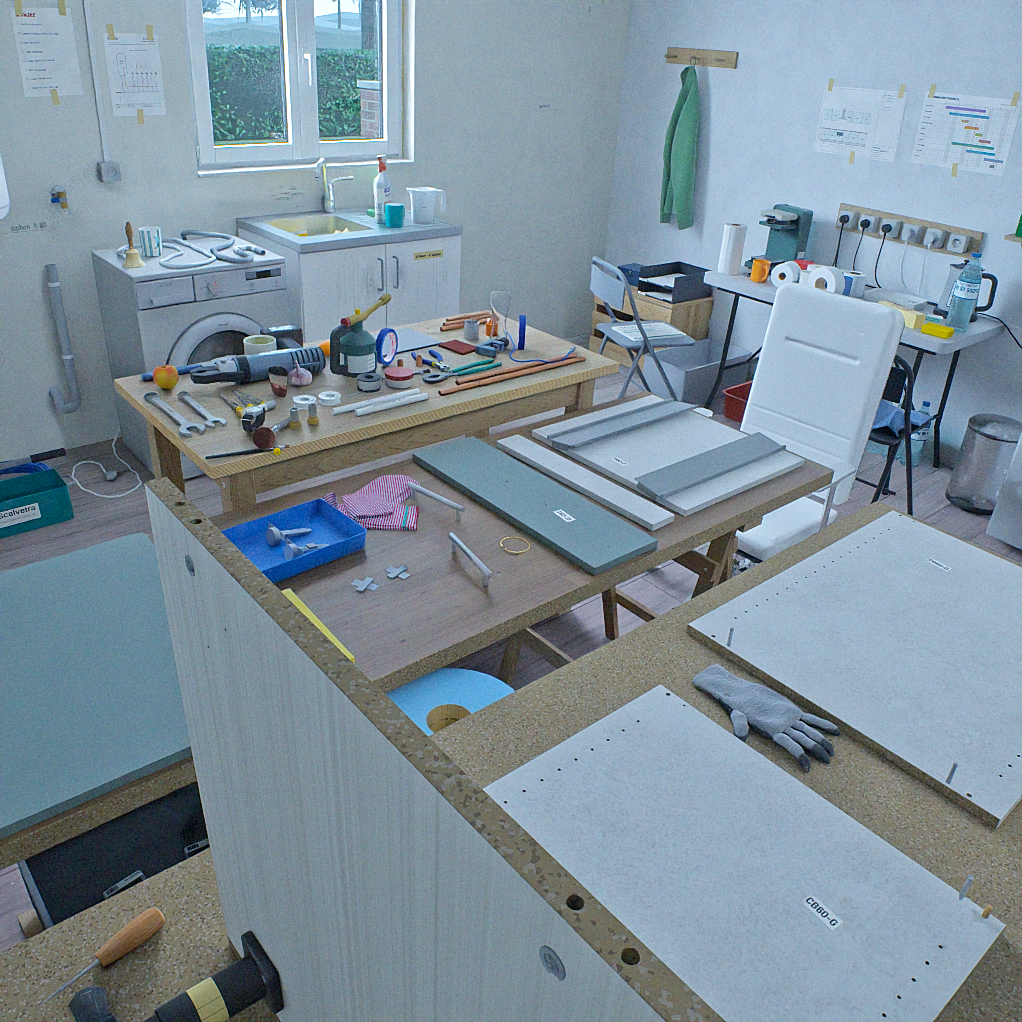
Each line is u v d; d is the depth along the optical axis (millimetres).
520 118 4531
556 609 1562
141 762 1126
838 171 4061
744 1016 888
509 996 416
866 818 1157
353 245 3527
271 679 556
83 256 3426
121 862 1874
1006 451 3479
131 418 3529
